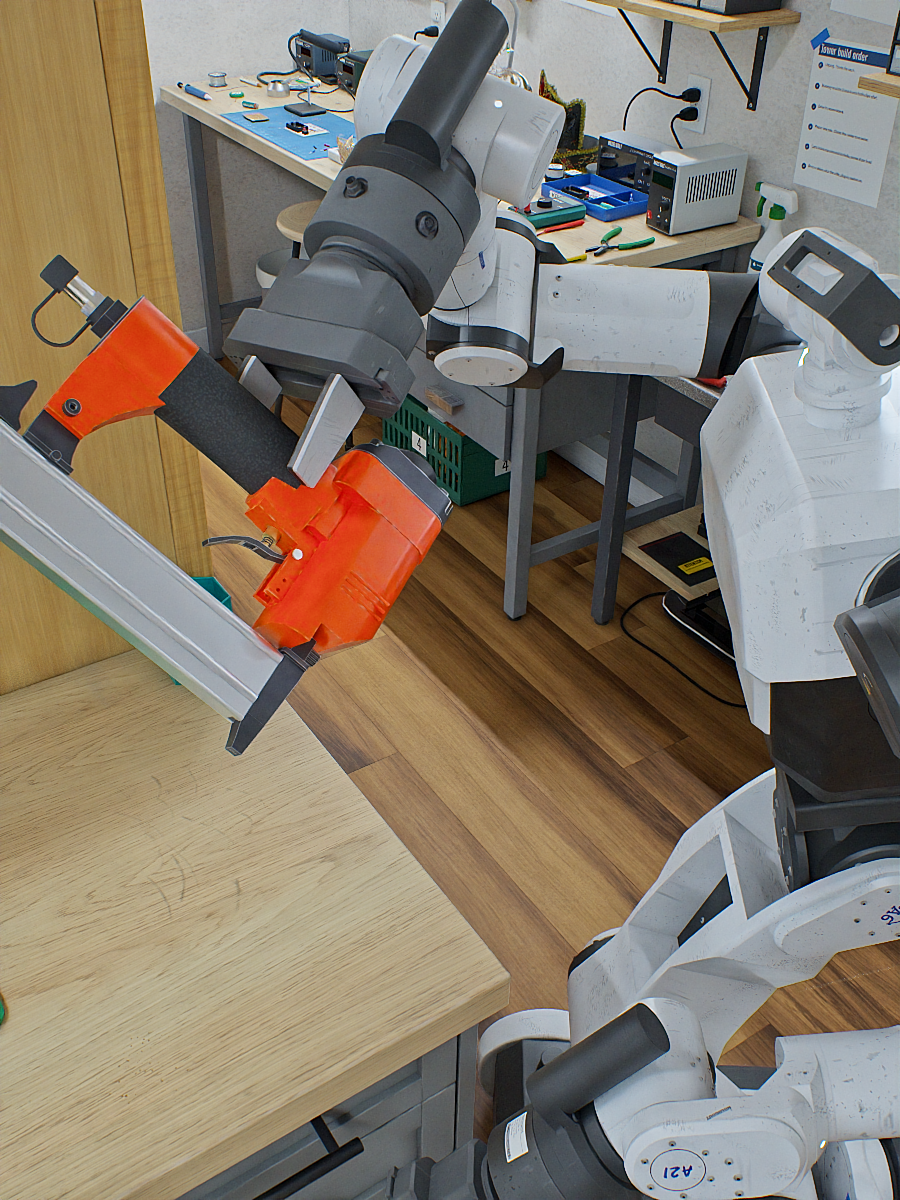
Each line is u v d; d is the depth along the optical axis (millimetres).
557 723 2483
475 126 693
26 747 1109
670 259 2409
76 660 1202
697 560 2597
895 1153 1365
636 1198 766
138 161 980
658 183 2400
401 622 2761
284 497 653
